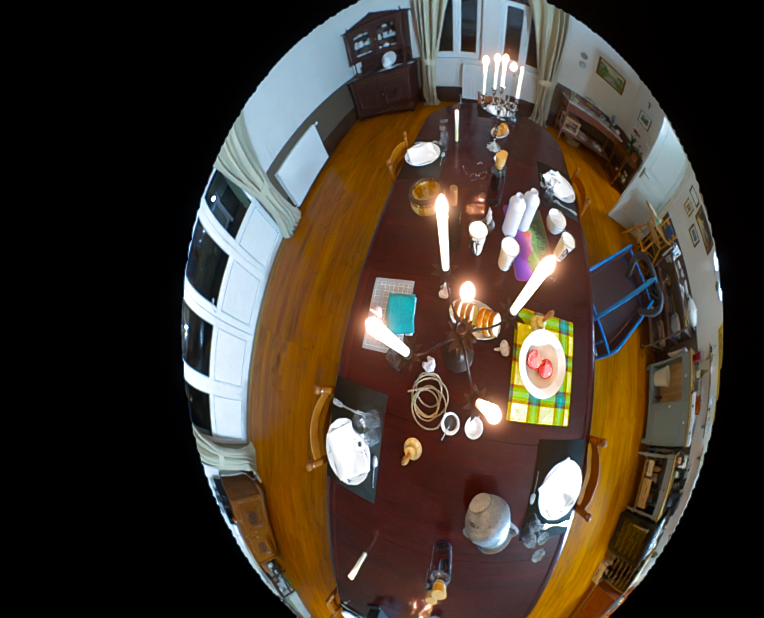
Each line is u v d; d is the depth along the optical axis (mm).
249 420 1337
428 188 961
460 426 729
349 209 1939
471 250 869
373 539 600
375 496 656
